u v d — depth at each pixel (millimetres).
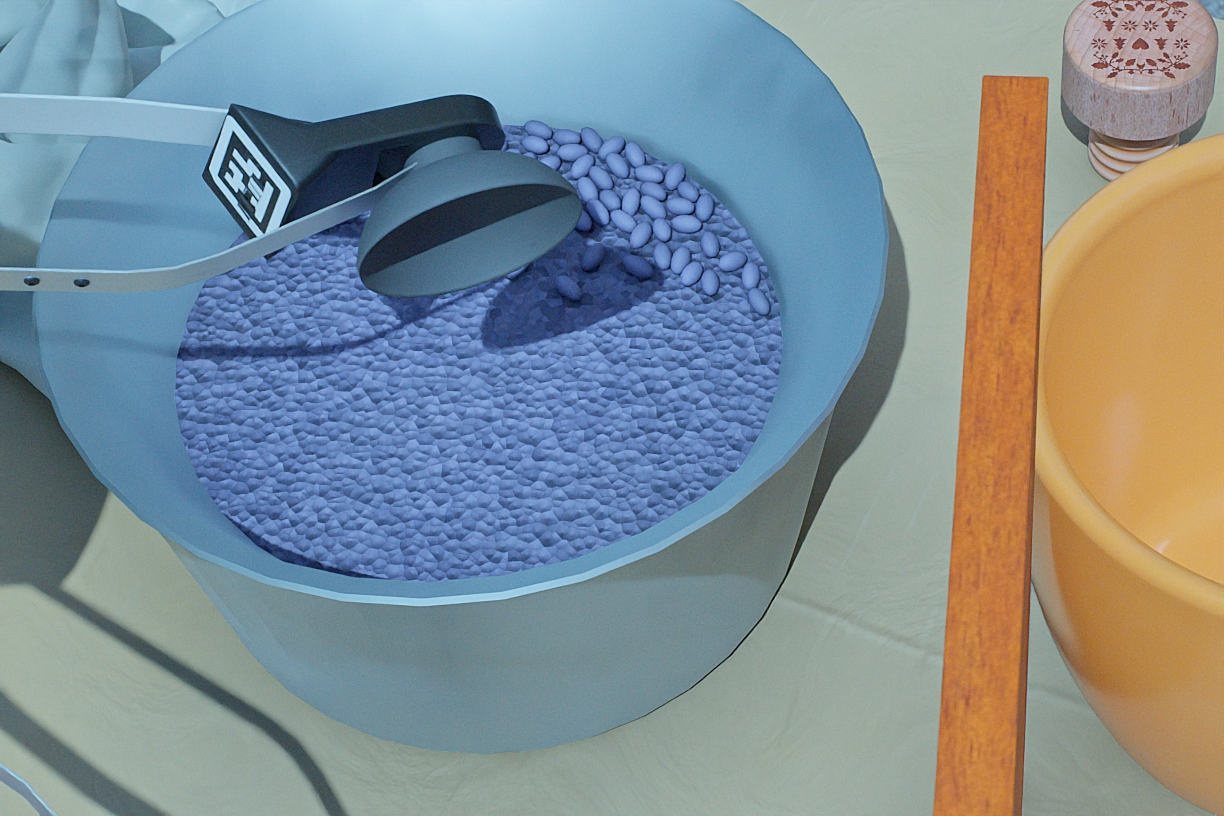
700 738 650
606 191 667
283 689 666
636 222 665
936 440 692
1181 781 609
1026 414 439
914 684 654
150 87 657
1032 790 636
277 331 655
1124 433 643
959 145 746
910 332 712
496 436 633
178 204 660
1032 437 462
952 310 715
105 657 675
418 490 626
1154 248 615
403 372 645
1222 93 749
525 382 641
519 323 651
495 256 550
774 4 780
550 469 627
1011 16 770
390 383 644
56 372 611
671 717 654
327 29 672
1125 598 557
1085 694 614
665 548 582
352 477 630
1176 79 697
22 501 704
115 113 527
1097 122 710
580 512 620
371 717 640
